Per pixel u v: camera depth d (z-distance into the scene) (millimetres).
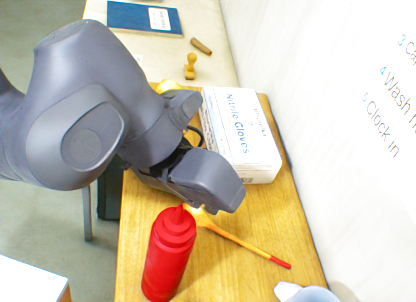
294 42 809
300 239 665
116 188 1437
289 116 808
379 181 514
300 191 737
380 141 516
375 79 535
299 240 664
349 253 571
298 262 634
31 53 2246
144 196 660
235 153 684
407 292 451
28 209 1568
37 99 359
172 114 456
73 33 369
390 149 496
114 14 1293
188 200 543
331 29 663
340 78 625
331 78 652
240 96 803
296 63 792
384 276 493
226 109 764
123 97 406
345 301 573
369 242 527
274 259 619
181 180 465
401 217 470
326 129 657
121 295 540
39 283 612
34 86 368
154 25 1299
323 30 691
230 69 1239
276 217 687
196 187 456
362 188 549
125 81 404
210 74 1198
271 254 633
